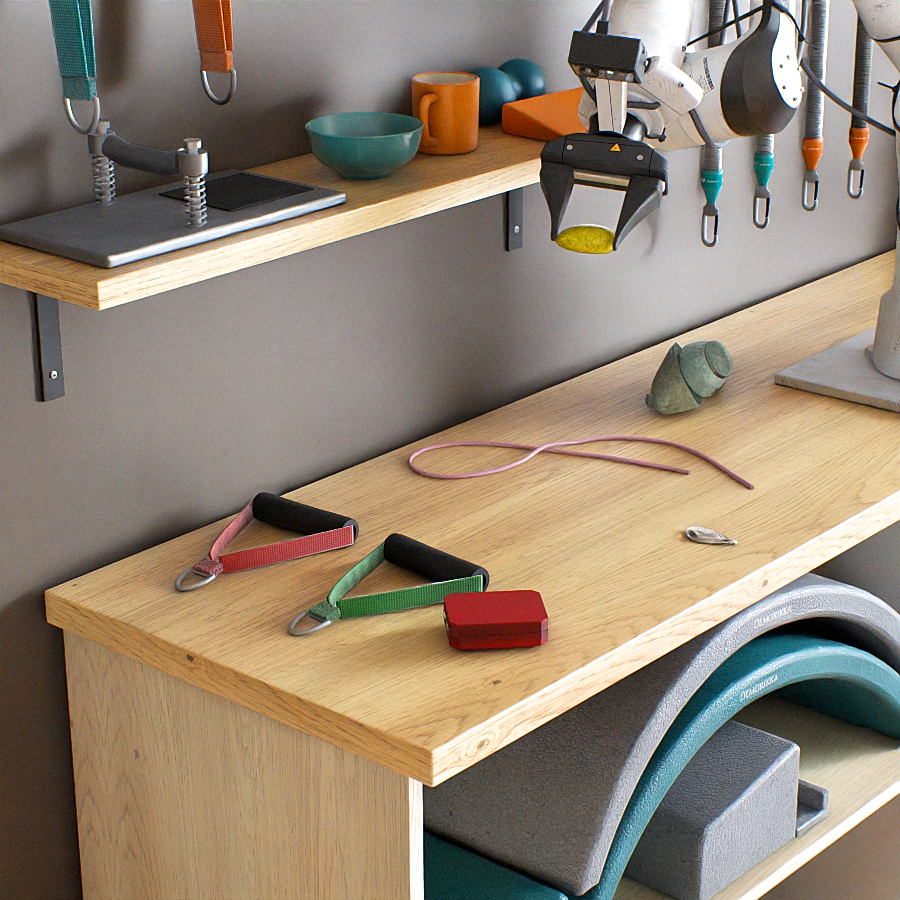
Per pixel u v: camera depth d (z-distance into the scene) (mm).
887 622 2571
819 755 2695
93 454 2166
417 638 2028
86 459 2160
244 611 2086
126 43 2078
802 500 2342
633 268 2802
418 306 2494
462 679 1949
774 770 2432
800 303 3019
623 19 2207
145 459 2222
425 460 2460
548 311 2684
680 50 2214
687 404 2579
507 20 2498
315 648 2010
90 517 2182
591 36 2056
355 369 2436
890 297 2688
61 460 2136
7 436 2077
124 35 2074
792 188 3052
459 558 2128
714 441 2512
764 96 2197
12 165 2008
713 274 2948
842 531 2286
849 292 3068
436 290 2512
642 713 2227
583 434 2536
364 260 2406
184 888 2149
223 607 2095
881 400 2608
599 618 2067
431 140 2256
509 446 2496
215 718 2041
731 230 2957
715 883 2386
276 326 2323
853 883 2949
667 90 2136
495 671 1963
